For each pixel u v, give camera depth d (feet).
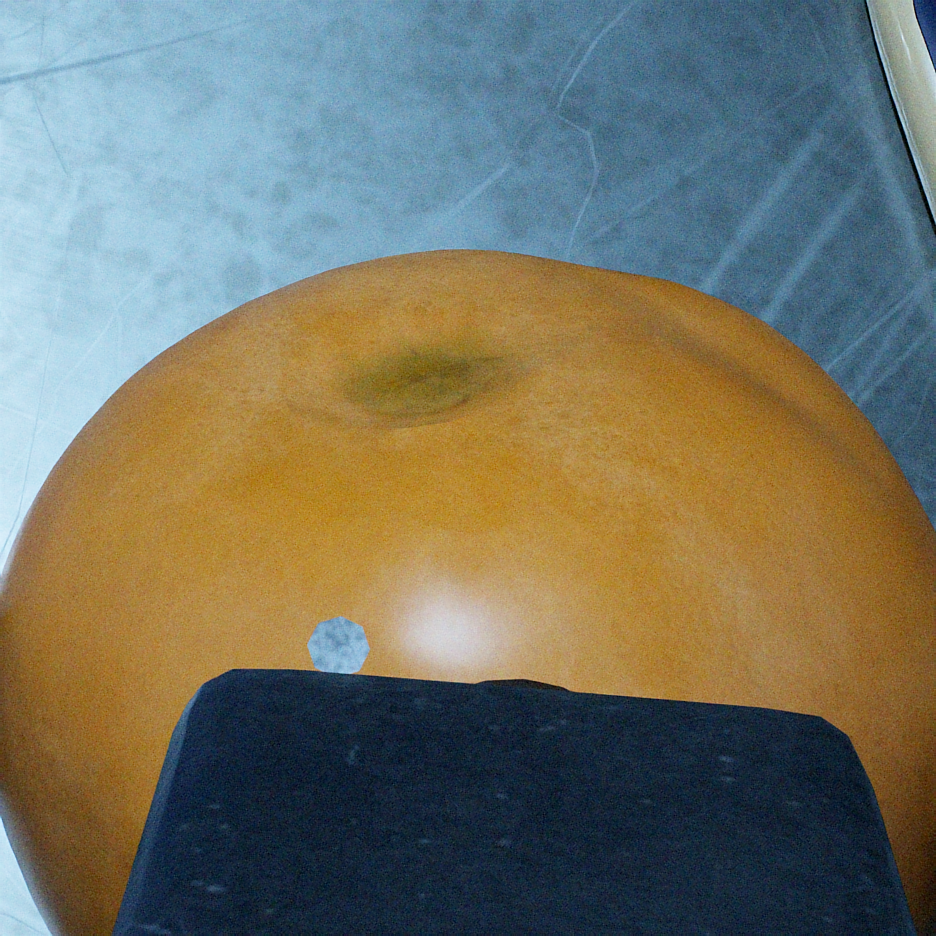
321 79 1.065
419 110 1.065
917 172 1.080
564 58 1.080
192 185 1.043
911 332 1.055
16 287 1.021
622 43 1.085
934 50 1.059
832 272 1.060
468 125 1.065
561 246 1.051
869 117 1.086
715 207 1.065
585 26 1.086
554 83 1.076
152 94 1.055
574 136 1.069
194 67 1.061
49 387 1.009
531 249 1.050
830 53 1.094
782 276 1.057
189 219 1.038
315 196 1.047
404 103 1.065
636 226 1.058
